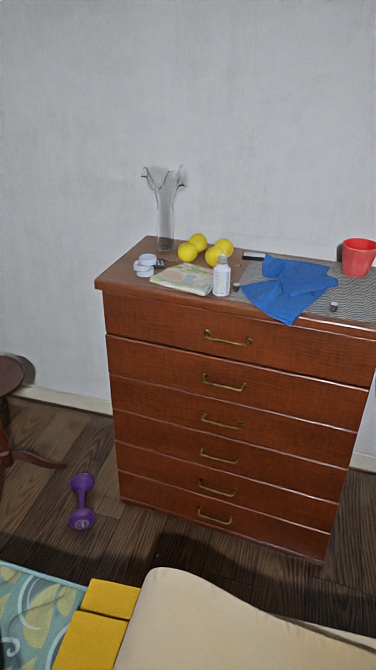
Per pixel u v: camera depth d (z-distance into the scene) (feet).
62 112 5.802
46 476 7.167
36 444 7.714
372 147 5.066
